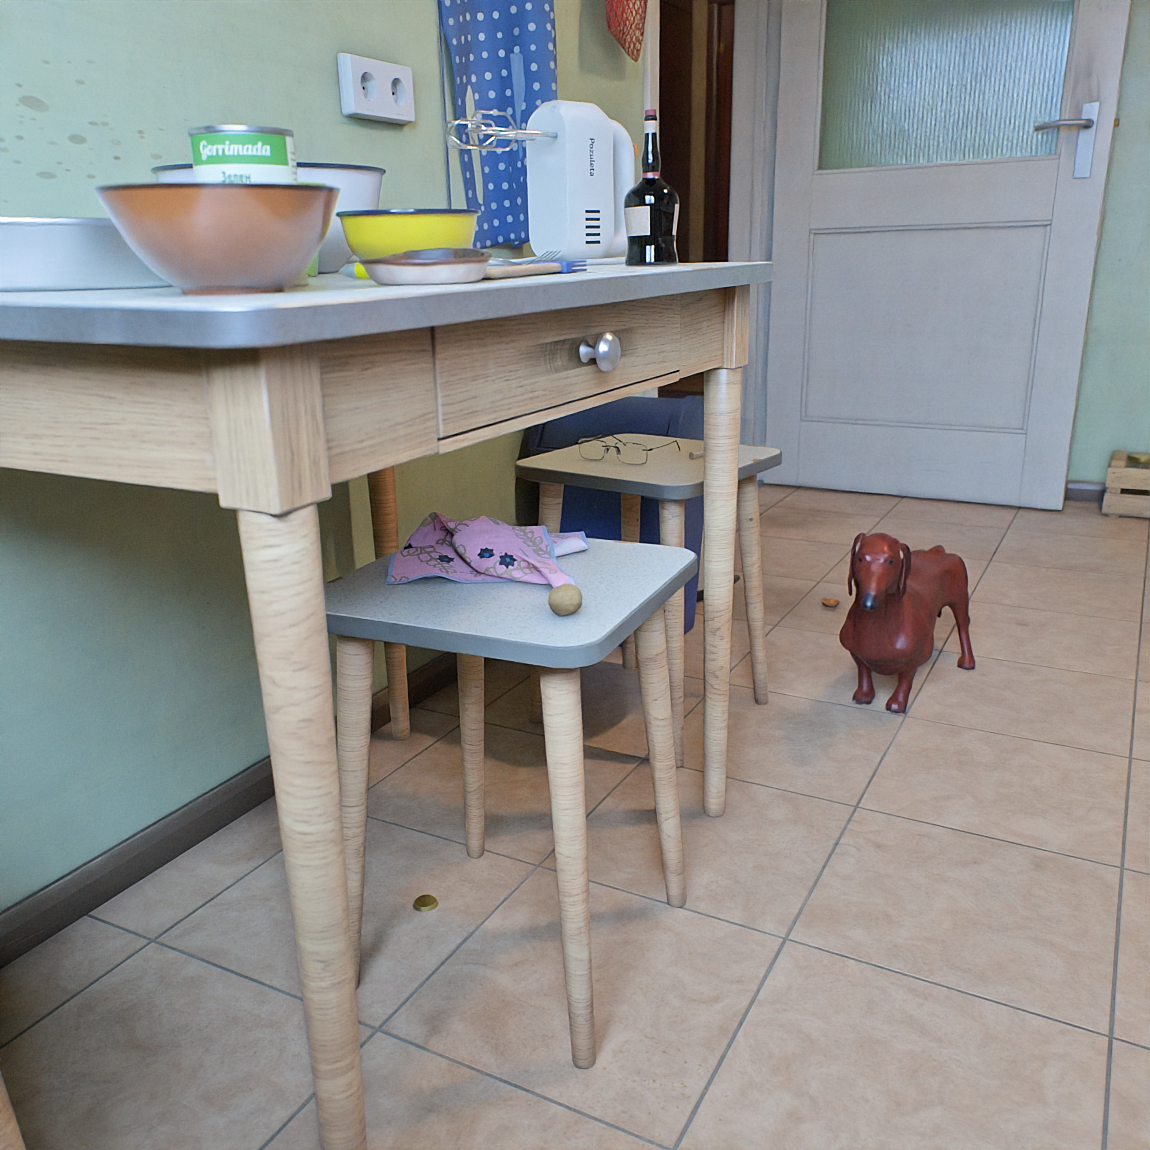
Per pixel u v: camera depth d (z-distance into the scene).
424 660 1.896
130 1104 1.017
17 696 1.200
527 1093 1.014
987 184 2.916
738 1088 1.015
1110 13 2.681
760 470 1.643
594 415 2.029
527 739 1.729
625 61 2.288
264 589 0.646
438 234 0.979
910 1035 1.077
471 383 0.804
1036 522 2.953
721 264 1.217
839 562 2.636
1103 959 1.185
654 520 1.982
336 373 0.672
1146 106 2.850
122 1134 0.984
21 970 1.210
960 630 1.979
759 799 1.529
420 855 1.408
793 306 3.273
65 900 1.276
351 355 0.682
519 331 0.856
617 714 1.813
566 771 0.967
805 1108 0.991
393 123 1.644
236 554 1.463
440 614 0.981
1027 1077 1.024
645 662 1.171
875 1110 0.987
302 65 1.464
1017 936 1.224
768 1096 1.005
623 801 1.531
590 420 2.027
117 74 1.217
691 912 1.276
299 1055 1.069
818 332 3.270
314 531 0.652
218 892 1.341
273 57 1.417
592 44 2.155
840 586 2.453
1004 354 3.021
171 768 1.410
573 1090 1.016
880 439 3.249
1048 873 1.342
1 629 1.173
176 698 1.402
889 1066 1.038
